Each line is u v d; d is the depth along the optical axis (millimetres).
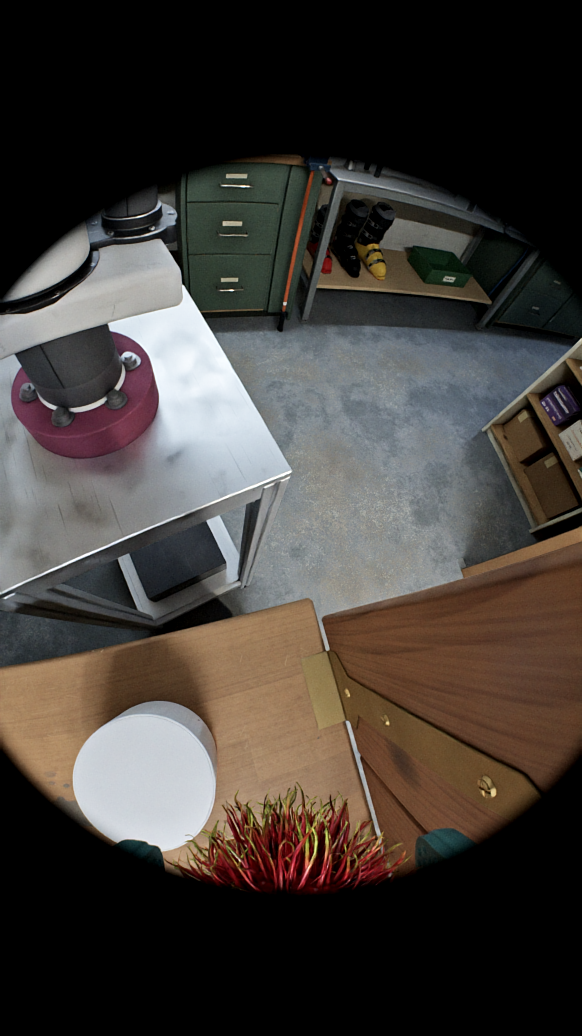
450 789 122
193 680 295
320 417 1624
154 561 992
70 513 339
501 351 2184
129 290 239
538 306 2061
